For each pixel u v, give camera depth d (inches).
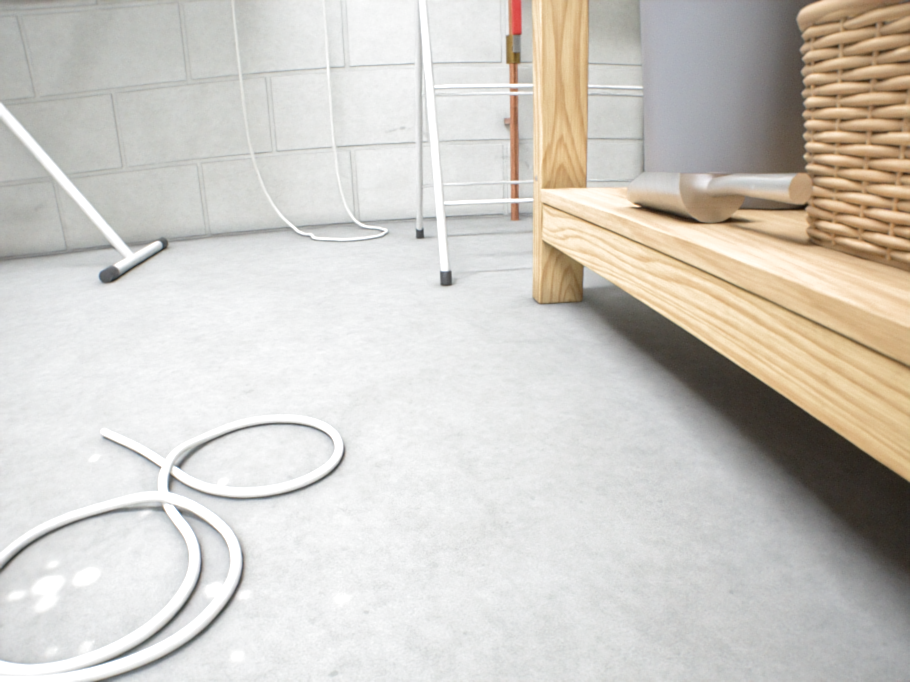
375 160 59.48
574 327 28.15
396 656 10.73
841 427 10.64
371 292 35.44
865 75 12.10
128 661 10.16
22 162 54.39
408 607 11.94
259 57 54.12
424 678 10.22
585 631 11.09
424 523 14.63
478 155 60.57
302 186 59.52
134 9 50.75
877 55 11.81
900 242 12.16
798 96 19.88
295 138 57.60
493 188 62.08
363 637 11.19
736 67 19.73
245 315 32.16
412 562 13.27
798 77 19.55
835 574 11.86
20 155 54.11
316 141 57.99
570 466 16.80
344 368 24.37
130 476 16.88
